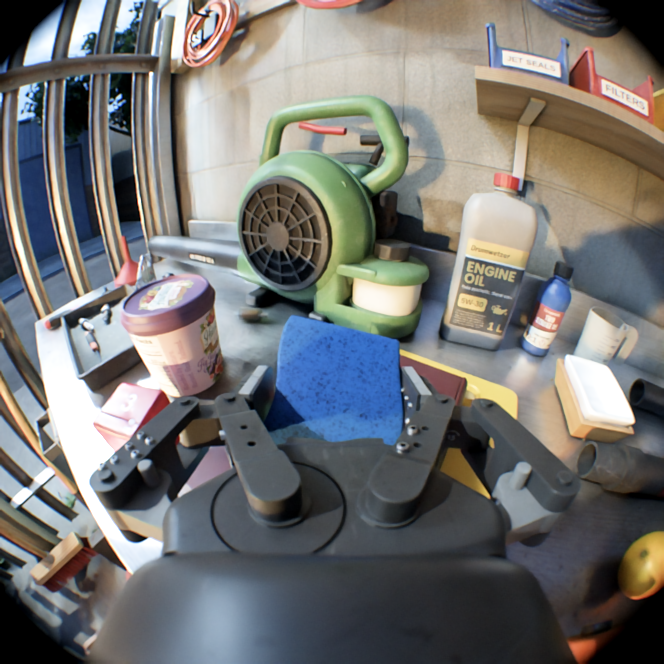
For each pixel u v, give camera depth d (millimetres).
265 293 465
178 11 322
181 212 806
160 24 346
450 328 369
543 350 335
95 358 310
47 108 253
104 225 599
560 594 79
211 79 484
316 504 52
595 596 58
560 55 119
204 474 160
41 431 256
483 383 287
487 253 295
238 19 334
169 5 342
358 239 330
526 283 385
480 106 265
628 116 95
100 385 265
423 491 50
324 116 310
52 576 249
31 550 225
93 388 255
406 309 349
